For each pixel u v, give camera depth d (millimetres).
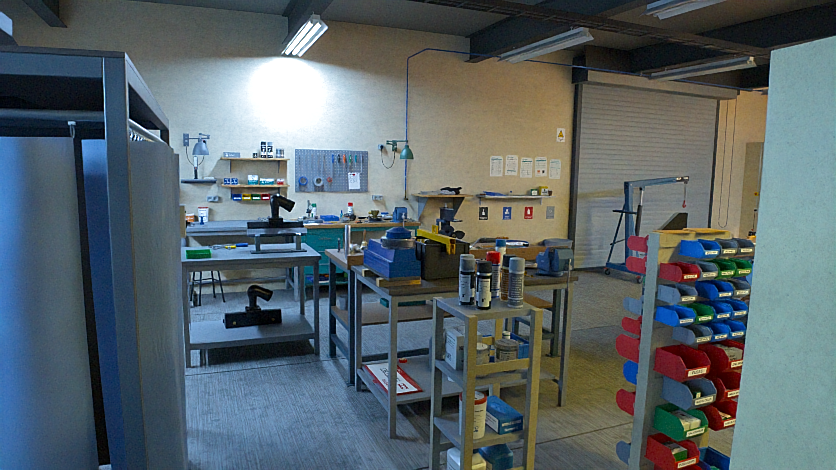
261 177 6641
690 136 9178
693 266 2164
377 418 3403
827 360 994
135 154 1170
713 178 9511
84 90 1448
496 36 6808
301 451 2977
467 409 2171
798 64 1054
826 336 998
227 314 4566
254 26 6379
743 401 1209
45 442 1002
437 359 2442
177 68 6119
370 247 3408
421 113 7334
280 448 3001
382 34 6988
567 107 8226
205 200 6424
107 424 1161
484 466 2332
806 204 1044
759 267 1166
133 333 1070
